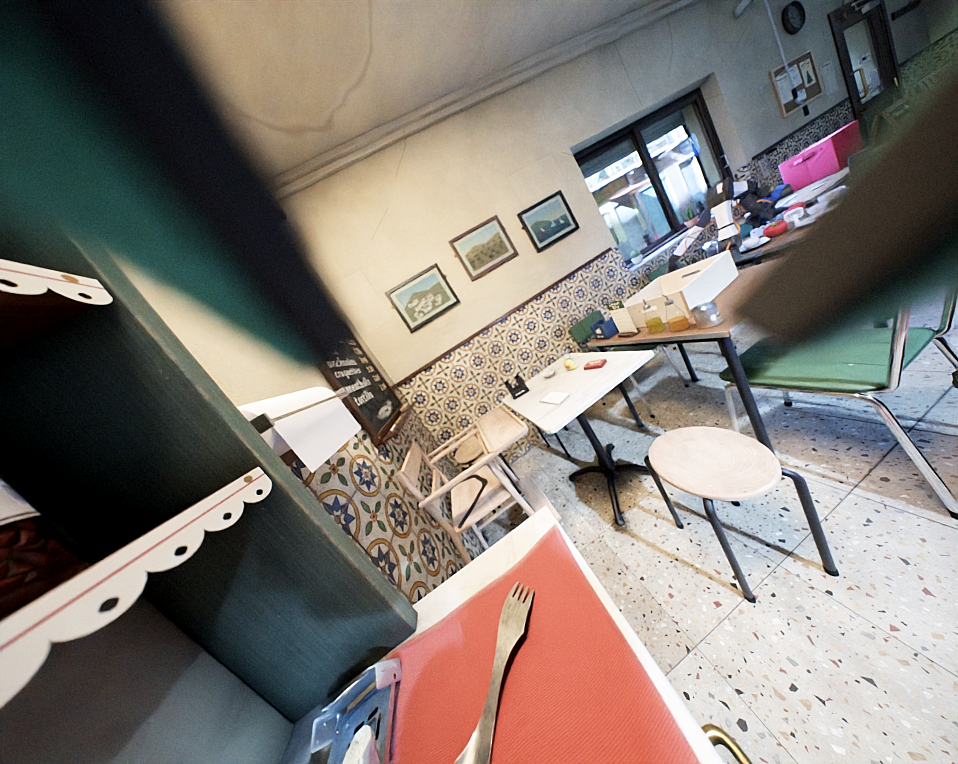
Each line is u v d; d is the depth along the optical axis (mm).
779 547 667
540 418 882
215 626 231
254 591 236
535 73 1651
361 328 1587
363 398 966
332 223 1504
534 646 202
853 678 455
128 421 205
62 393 194
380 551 563
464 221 1662
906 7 2343
